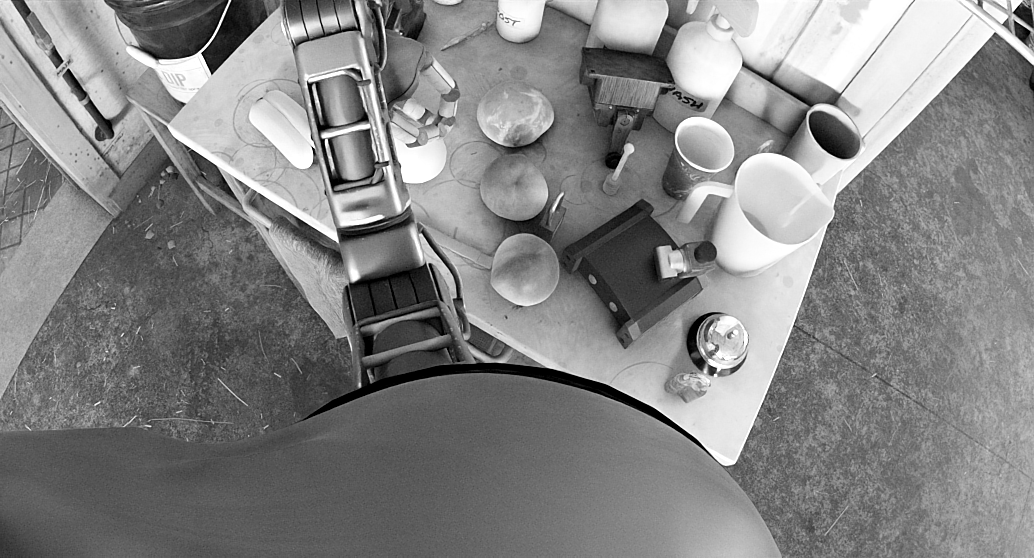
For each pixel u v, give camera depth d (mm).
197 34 937
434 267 515
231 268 1655
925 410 1683
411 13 863
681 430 134
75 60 1221
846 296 1802
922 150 2073
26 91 1103
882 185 1981
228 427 1494
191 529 63
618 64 786
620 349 763
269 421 1514
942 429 1663
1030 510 1567
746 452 1598
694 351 761
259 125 795
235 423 1500
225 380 1539
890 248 1887
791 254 835
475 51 911
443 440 89
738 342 732
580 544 74
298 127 786
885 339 1761
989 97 2274
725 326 738
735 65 737
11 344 1474
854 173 914
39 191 1674
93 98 1352
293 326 1614
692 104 812
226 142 819
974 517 1554
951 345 1777
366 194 489
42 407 1427
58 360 1487
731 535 86
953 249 1921
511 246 726
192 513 68
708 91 779
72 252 1609
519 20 871
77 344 1514
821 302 1786
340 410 109
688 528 82
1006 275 1912
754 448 1604
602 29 799
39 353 1484
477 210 814
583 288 788
